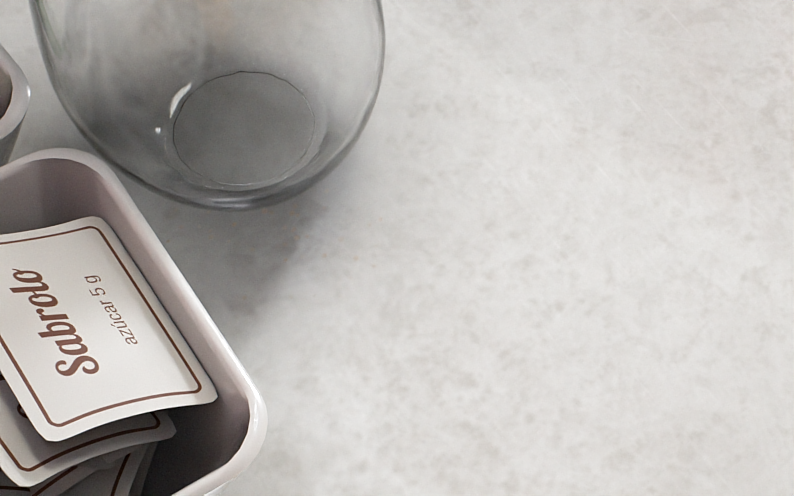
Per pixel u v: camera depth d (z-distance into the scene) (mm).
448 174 455
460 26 480
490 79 471
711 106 469
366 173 455
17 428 347
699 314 437
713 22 483
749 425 421
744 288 441
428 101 467
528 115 466
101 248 382
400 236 445
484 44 477
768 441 419
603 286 440
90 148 456
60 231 380
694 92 471
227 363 363
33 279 365
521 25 481
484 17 482
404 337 431
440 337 431
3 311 356
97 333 362
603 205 452
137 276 382
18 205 391
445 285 438
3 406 349
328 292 436
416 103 466
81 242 380
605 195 454
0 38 472
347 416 419
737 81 473
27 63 469
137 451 378
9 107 393
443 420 420
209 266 439
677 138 463
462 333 432
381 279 439
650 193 454
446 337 431
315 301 435
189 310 369
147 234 378
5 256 367
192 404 364
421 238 445
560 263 443
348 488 410
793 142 464
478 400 423
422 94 468
